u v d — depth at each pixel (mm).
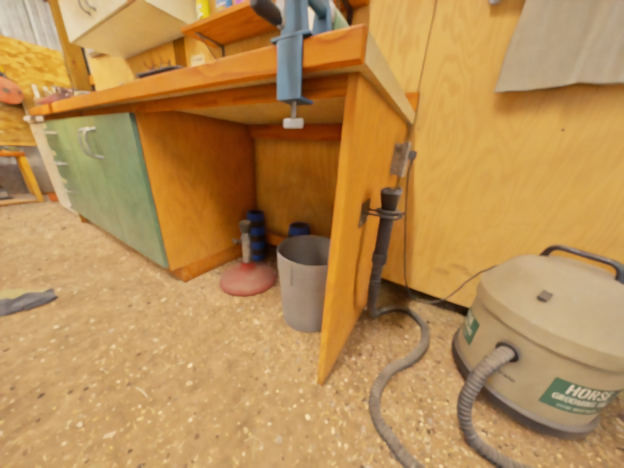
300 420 550
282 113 752
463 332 690
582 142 589
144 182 815
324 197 1090
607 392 444
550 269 506
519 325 499
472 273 835
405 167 710
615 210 593
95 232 1569
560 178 633
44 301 857
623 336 405
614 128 552
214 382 624
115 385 597
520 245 731
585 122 576
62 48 2284
